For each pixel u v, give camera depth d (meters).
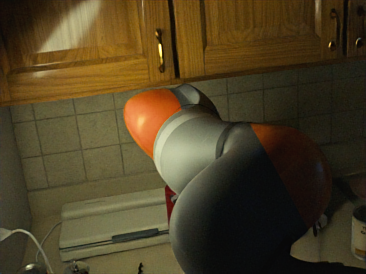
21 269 1.071
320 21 1.097
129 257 1.258
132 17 1.019
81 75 1.030
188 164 0.709
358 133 1.589
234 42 1.082
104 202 1.357
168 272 1.197
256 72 1.129
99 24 1.005
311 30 1.108
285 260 0.524
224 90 1.448
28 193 1.416
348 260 1.195
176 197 1.082
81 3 0.985
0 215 1.141
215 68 1.083
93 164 1.442
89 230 1.268
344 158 1.591
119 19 1.010
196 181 0.585
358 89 1.536
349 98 1.540
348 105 1.548
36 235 1.371
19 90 1.014
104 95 1.381
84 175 1.447
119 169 1.463
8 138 1.303
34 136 1.379
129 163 1.463
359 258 1.196
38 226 1.410
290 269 0.514
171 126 0.773
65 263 1.253
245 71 1.123
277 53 1.101
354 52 1.138
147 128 0.899
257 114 1.495
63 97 1.059
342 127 1.569
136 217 1.308
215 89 1.441
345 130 1.575
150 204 1.361
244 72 1.123
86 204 1.353
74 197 1.447
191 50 1.059
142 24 1.023
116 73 1.043
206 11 1.047
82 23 0.998
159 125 0.902
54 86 1.026
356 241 1.190
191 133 0.726
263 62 1.101
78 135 1.404
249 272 0.514
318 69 1.487
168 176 0.736
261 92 1.474
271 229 0.543
